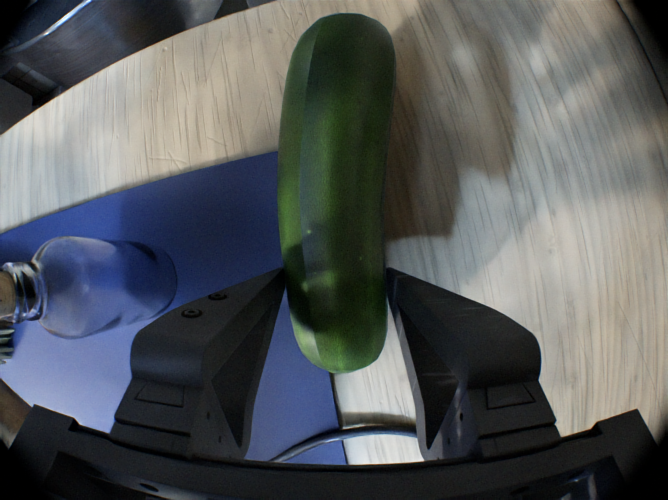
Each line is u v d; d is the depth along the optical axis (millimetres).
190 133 173
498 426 59
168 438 58
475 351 70
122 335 168
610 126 156
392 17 168
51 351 172
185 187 169
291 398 160
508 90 162
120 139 177
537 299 156
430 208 162
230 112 172
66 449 51
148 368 69
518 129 161
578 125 158
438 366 107
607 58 157
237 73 173
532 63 161
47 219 176
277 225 164
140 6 410
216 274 165
